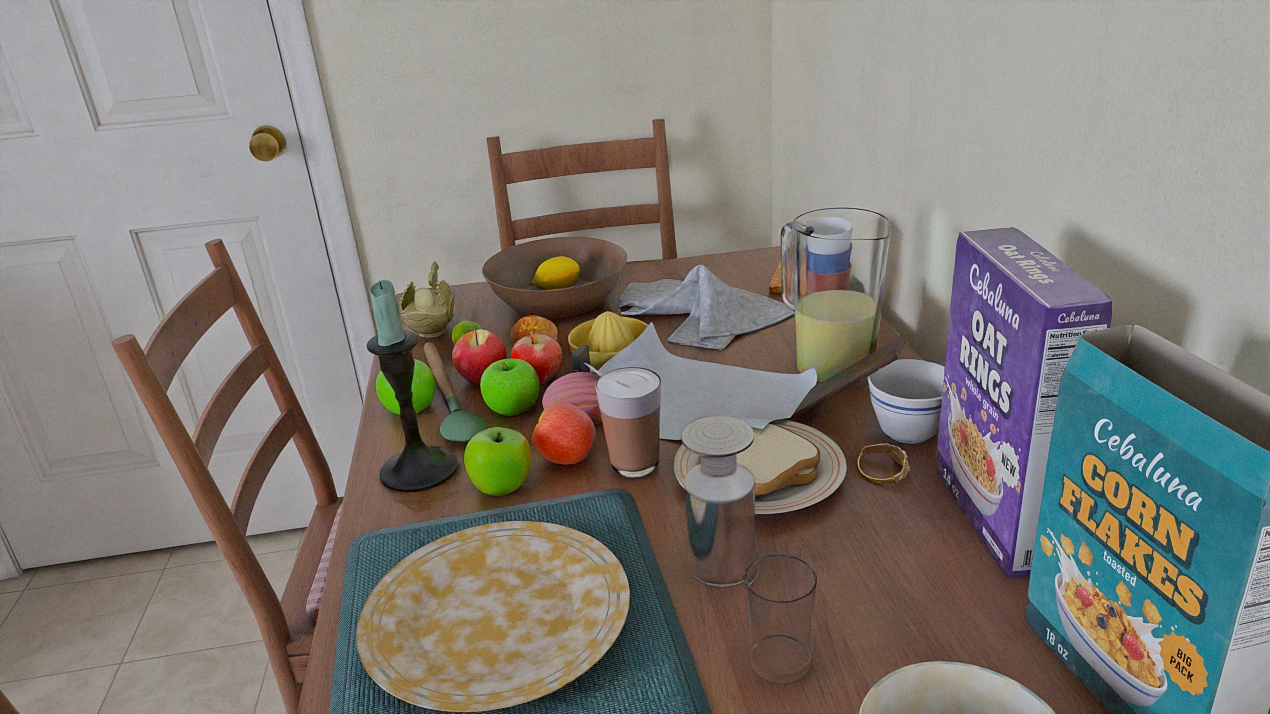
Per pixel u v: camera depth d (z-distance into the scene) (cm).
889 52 139.8
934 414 110.5
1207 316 81.7
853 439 116.5
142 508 223.9
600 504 107.5
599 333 136.6
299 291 206.2
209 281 139.4
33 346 202.9
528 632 89.4
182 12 179.4
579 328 142.2
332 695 85.0
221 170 192.5
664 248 202.7
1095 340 74.9
